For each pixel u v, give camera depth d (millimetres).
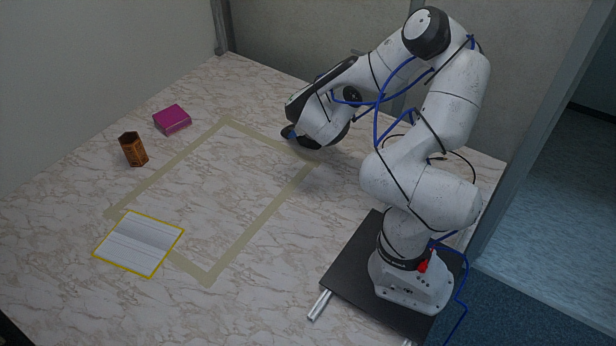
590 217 2326
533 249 2190
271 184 1349
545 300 1996
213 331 1028
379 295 1056
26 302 1080
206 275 1131
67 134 1416
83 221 1254
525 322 1926
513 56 1322
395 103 1698
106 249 1184
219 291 1100
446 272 1039
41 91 1280
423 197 811
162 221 1252
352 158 1426
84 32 1316
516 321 1930
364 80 1036
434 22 837
